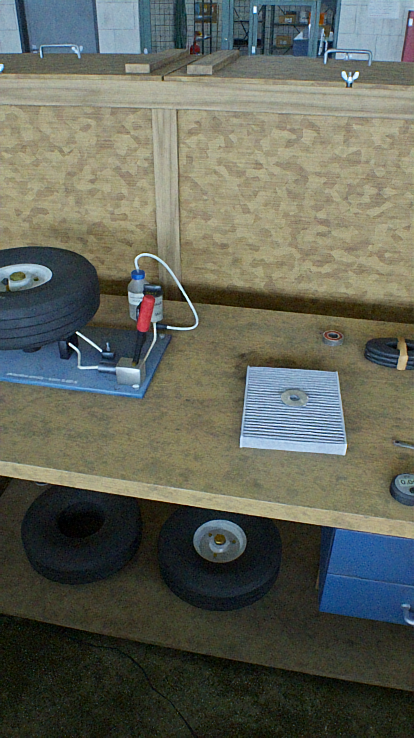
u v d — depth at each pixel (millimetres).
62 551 1560
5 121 1652
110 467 1054
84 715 1466
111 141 1627
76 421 1164
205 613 1535
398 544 1032
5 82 1566
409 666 1407
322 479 1030
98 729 1437
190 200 1681
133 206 1726
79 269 1268
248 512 1010
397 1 5200
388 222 1602
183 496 1020
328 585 1137
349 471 1047
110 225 1776
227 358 1360
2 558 1677
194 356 1367
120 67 1653
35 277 1302
